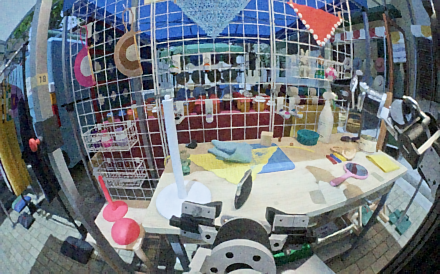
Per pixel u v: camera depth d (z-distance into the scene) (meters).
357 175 0.425
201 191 0.434
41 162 0.575
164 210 0.363
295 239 0.146
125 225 0.551
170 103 0.319
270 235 0.152
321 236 0.739
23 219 0.618
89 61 0.588
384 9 0.607
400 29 0.453
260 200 0.405
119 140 0.714
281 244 0.134
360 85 0.246
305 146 0.699
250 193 0.435
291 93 1.699
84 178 1.650
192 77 3.443
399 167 0.398
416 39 1.133
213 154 0.664
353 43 3.461
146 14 1.976
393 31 0.470
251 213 0.364
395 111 0.196
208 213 0.175
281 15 2.261
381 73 2.631
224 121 1.308
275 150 0.671
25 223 0.582
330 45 4.525
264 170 0.535
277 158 0.607
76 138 1.081
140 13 1.850
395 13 1.335
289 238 0.148
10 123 0.523
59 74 1.150
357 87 0.258
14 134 0.581
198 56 3.195
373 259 0.556
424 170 0.102
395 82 0.572
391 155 0.726
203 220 0.167
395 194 1.012
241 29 3.245
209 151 0.675
